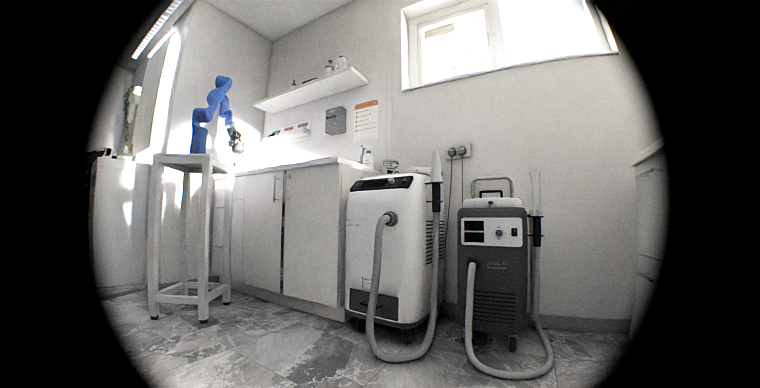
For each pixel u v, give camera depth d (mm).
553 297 1223
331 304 1329
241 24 2239
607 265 1110
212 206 2037
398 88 1764
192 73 1874
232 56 2179
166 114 1819
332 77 1804
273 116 2435
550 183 1272
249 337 1126
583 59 1204
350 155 1932
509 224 991
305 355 998
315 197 1437
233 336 1121
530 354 971
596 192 1160
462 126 1525
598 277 1126
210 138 2027
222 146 2120
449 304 1479
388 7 1854
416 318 1074
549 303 1230
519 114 1367
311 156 2136
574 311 1166
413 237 1088
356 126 1920
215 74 2047
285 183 1512
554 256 1238
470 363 938
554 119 1276
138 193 1841
